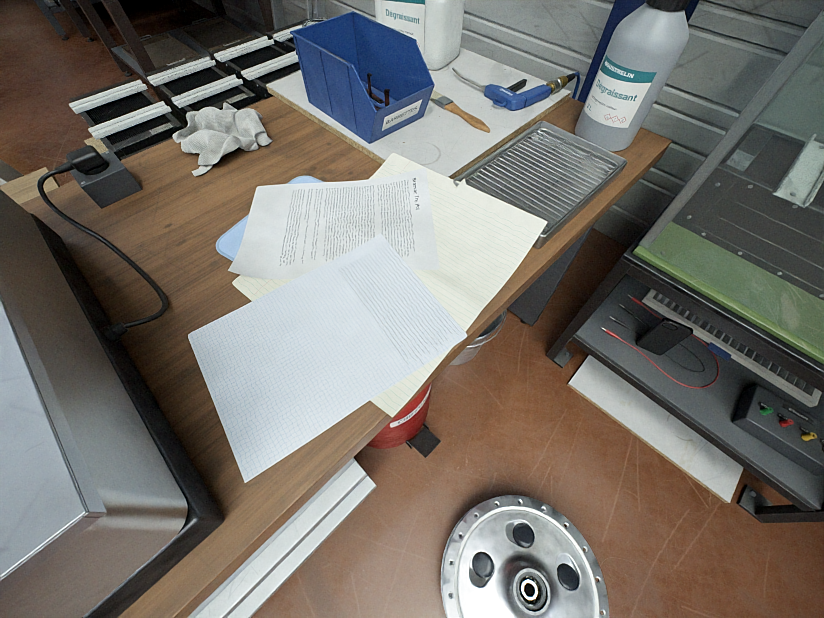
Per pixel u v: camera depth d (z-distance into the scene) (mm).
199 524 293
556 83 727
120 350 406
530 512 906
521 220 517
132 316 464
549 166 632
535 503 921
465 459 1062
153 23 2885
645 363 1013
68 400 246
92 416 258
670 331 936
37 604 204
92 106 1231
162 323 458
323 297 476
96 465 222
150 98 1270
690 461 1043
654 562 923
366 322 455
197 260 517
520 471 1044
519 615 775
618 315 1102
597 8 1108
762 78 941
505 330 1305
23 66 2476
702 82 1033
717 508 990
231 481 357
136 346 440
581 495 1009
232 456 370
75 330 338
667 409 976
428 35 746
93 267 510
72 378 271
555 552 852
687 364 1011
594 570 842
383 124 622
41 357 255
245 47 1493
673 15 502
